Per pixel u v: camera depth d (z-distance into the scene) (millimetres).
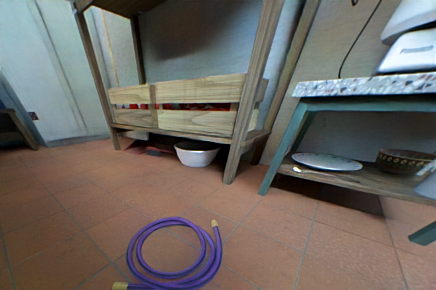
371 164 592
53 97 1210
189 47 875
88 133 1498
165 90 706
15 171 900
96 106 1448
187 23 821
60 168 933
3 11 895
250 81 464
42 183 760
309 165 543
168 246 416
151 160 1040
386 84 310
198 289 319
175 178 788
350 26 523
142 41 1041
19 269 363
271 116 754
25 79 1067
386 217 507
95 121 1500
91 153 1206
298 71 653
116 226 486
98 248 414
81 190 692
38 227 487
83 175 837
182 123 743
